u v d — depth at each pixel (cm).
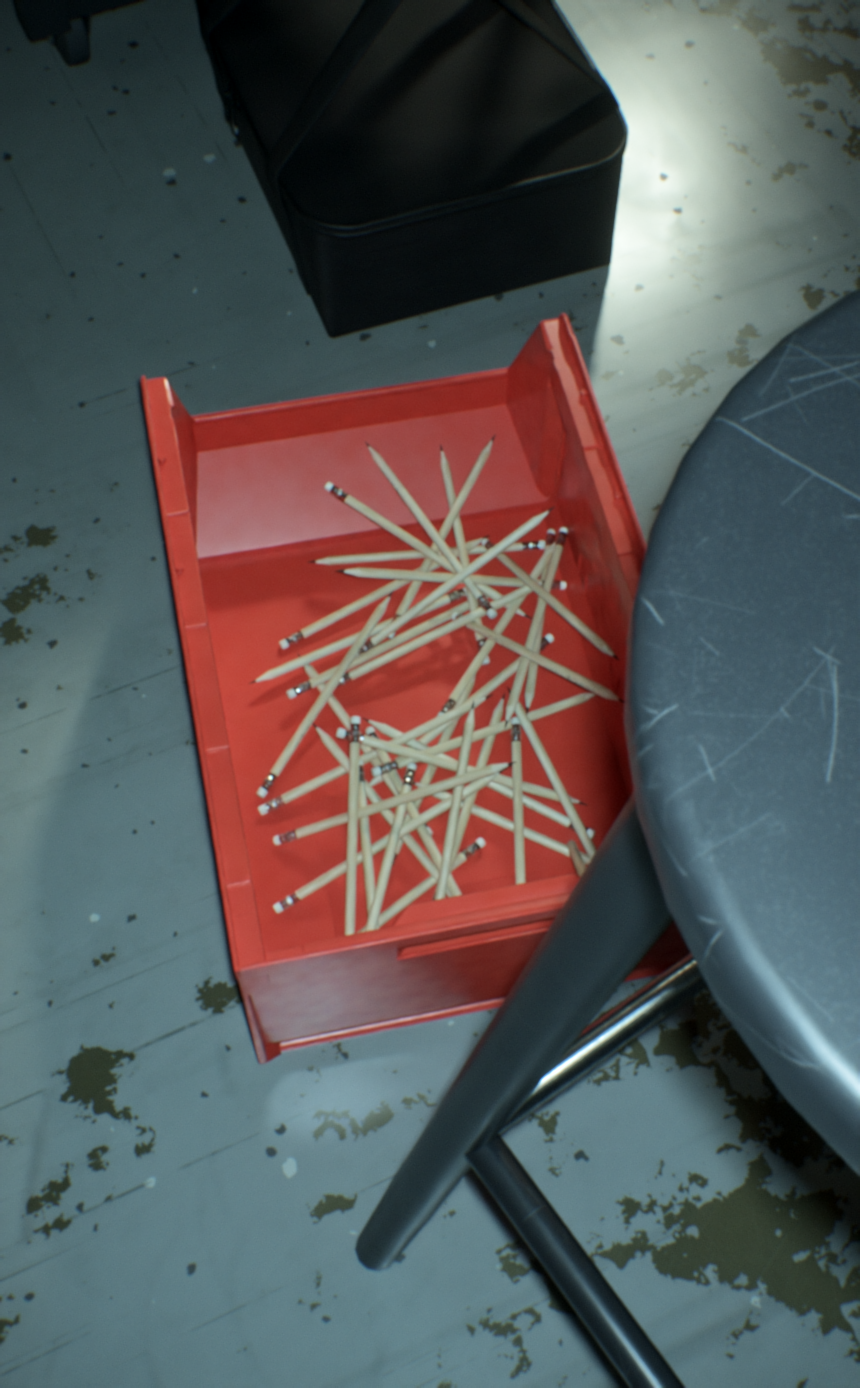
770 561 42.0
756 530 42.5
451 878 114.6
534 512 134.3
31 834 119.9
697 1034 113.0
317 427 130.9
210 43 147.4
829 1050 35.3
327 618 127.6
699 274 149.9
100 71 162.7
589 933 56.1
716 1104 110.5
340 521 131.7
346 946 94.7
